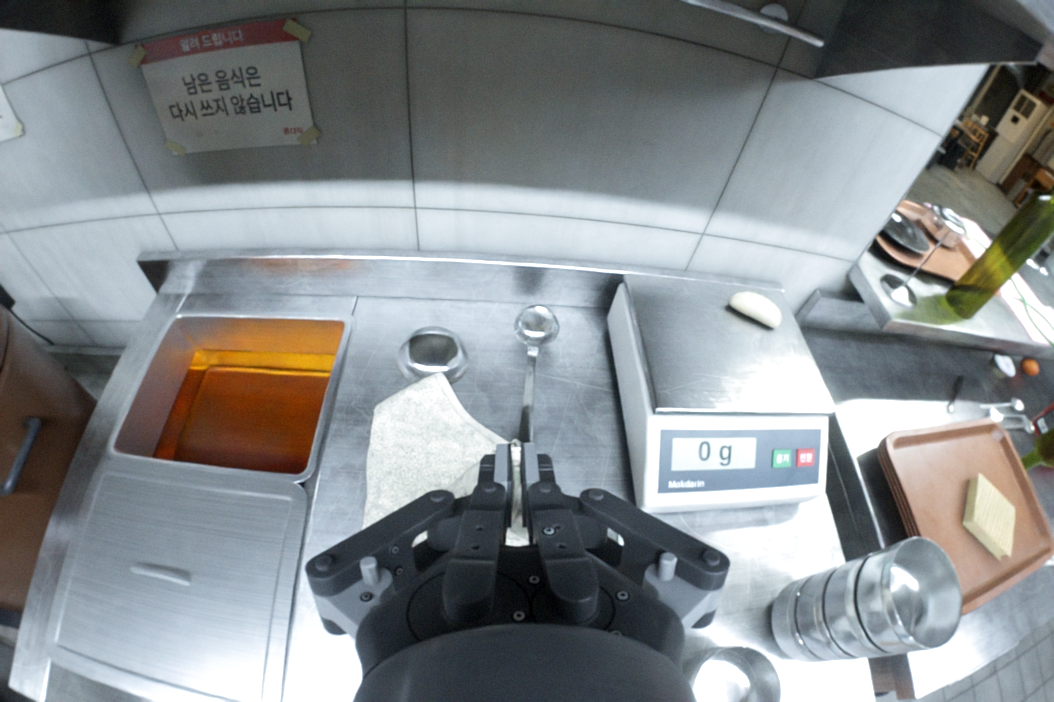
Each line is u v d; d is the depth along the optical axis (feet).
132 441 1.564
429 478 1.467
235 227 1.763
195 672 1.039
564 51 1.265
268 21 1.071
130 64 1.061
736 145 1.540
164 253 1.795
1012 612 1.381
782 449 1.576
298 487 1.485
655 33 1.203
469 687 0.184
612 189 1.732
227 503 1.402
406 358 1.797
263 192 1.634
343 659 1.190
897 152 1.472
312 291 2.049
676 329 1.712
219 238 1.802
